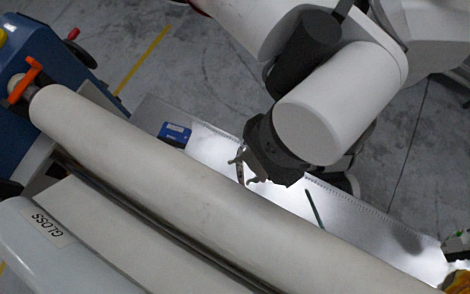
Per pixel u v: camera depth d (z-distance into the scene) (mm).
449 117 1718
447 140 1664
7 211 399
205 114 1839
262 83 1892
